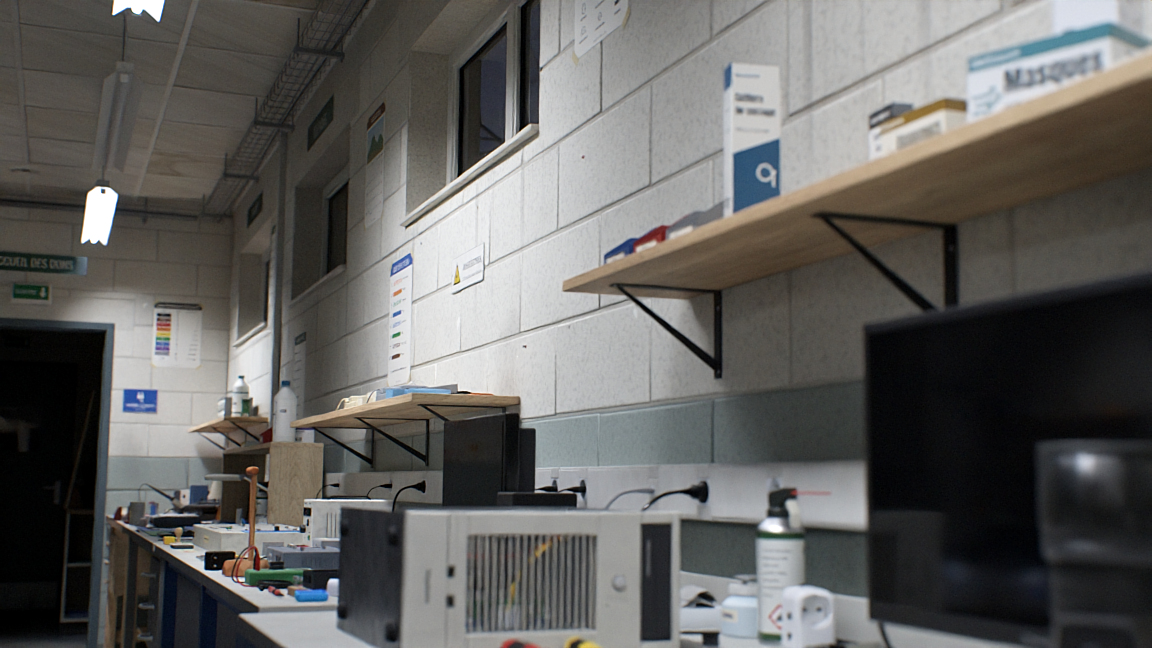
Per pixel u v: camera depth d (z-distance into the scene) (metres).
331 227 6.525
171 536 4.481
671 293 2.298
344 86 5.482
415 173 4.412
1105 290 1.067
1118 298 1.055
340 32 5.330
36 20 5.247
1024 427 1.148
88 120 6.683
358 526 1.835
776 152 1.782
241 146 6.809
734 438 2.190
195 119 6.637
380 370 4.609
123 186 8.167
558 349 2.979
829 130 1.966
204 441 8.614
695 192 2.370
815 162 1.998
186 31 5.338
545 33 3.172
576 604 1.651
